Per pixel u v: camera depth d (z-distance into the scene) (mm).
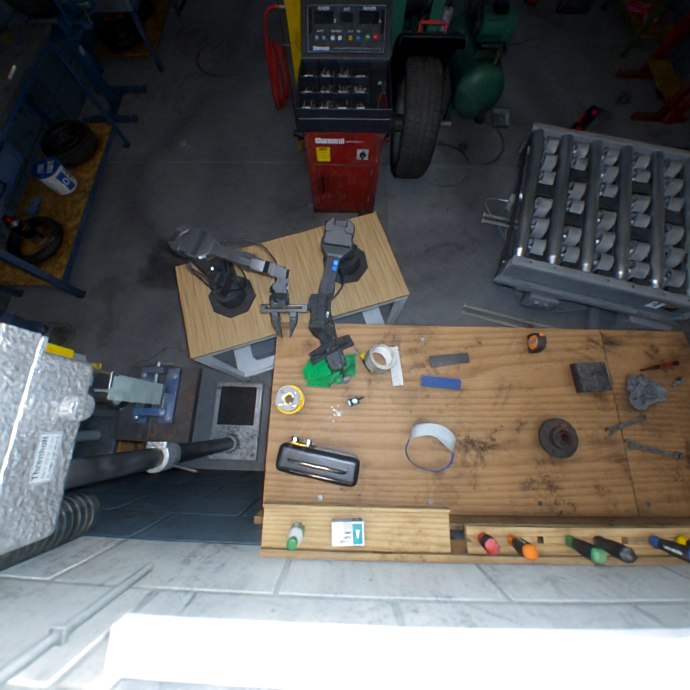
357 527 672
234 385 1942
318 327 855
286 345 1135
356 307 1316
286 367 1111
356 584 582
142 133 2623
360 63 1638
